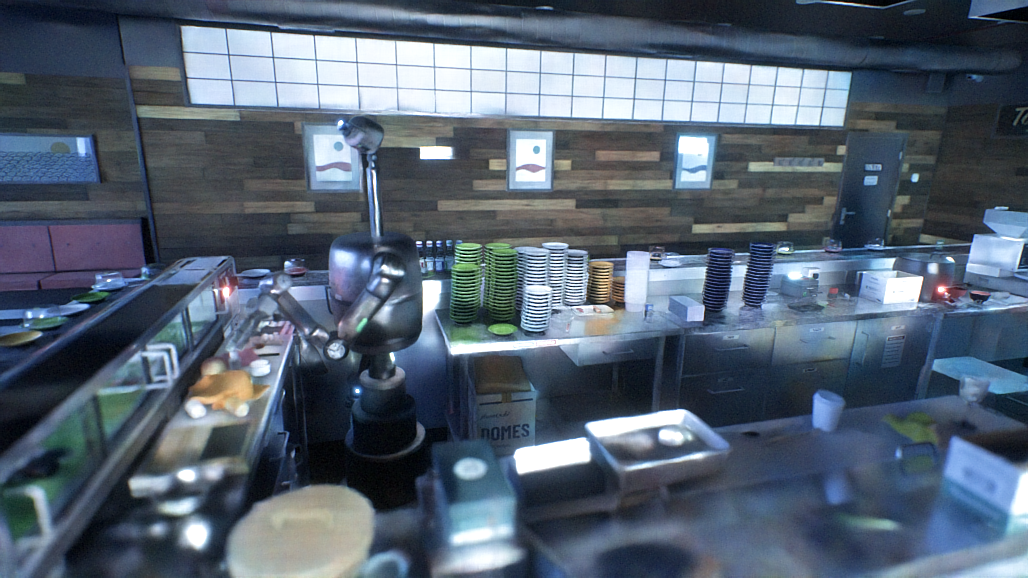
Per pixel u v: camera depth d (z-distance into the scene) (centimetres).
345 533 107.4
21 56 510.9
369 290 207.7
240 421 163.5
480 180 538.7
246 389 174.5
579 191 569.8
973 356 447.8
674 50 493.8
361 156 502.8
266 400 177.9
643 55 543.0
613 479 146.0
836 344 318.8
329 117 487.0
